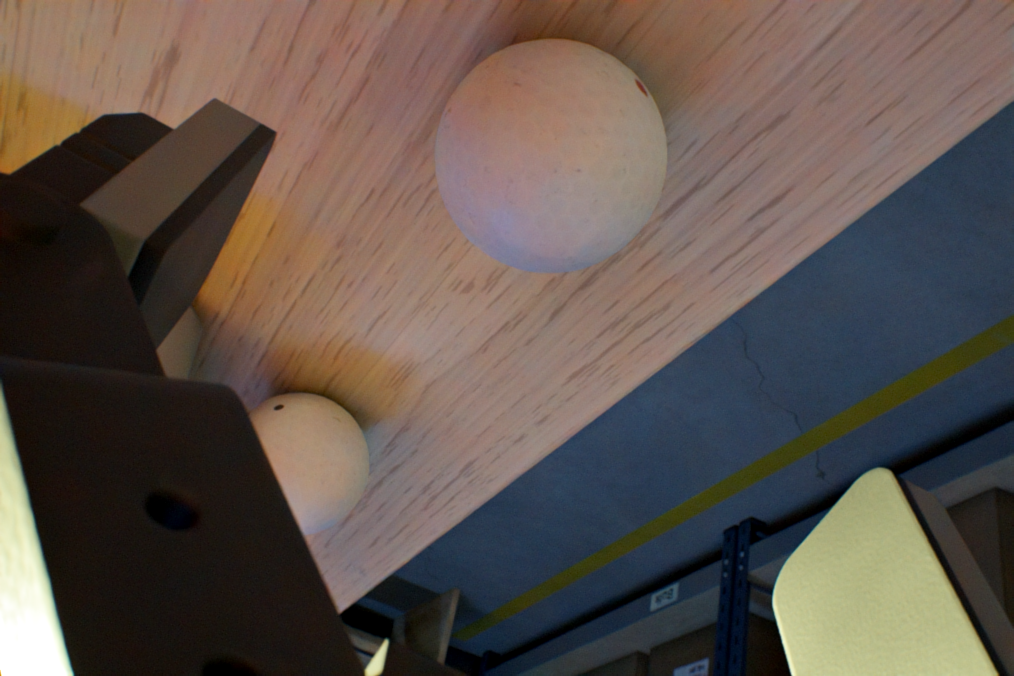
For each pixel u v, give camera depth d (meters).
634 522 2.273
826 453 1.913
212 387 0.056
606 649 2.577
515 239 0.188
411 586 2.813
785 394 1.789
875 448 1.870
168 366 0.283
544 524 2.363
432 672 0.057
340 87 0.225
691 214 0.236
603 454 2.065
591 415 0.312
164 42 0.224
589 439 2.029
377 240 0.264
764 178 0.223
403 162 0.240
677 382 1.820
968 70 0.193
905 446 1.848
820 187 0.223
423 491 0.373
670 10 0.194
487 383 0.308
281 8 0.211
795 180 0.222
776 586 0.130
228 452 0.051
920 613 0.104
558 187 0.180
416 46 0.212
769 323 1.645
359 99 0.227
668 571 2.440
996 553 1.617
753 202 0.230
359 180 0.248
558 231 0.185
